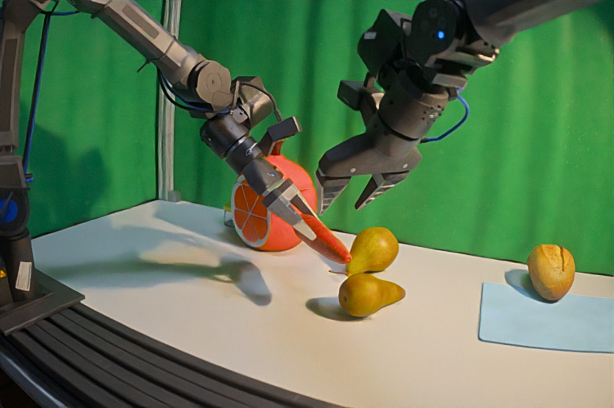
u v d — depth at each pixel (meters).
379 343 0.517
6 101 0.379
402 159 0.485
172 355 0.398
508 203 0.795
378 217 0.922
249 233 0.804
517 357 0.467
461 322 0.568
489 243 0.820
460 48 0.335
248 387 0.363
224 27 0.976
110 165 0.953
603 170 0.686
